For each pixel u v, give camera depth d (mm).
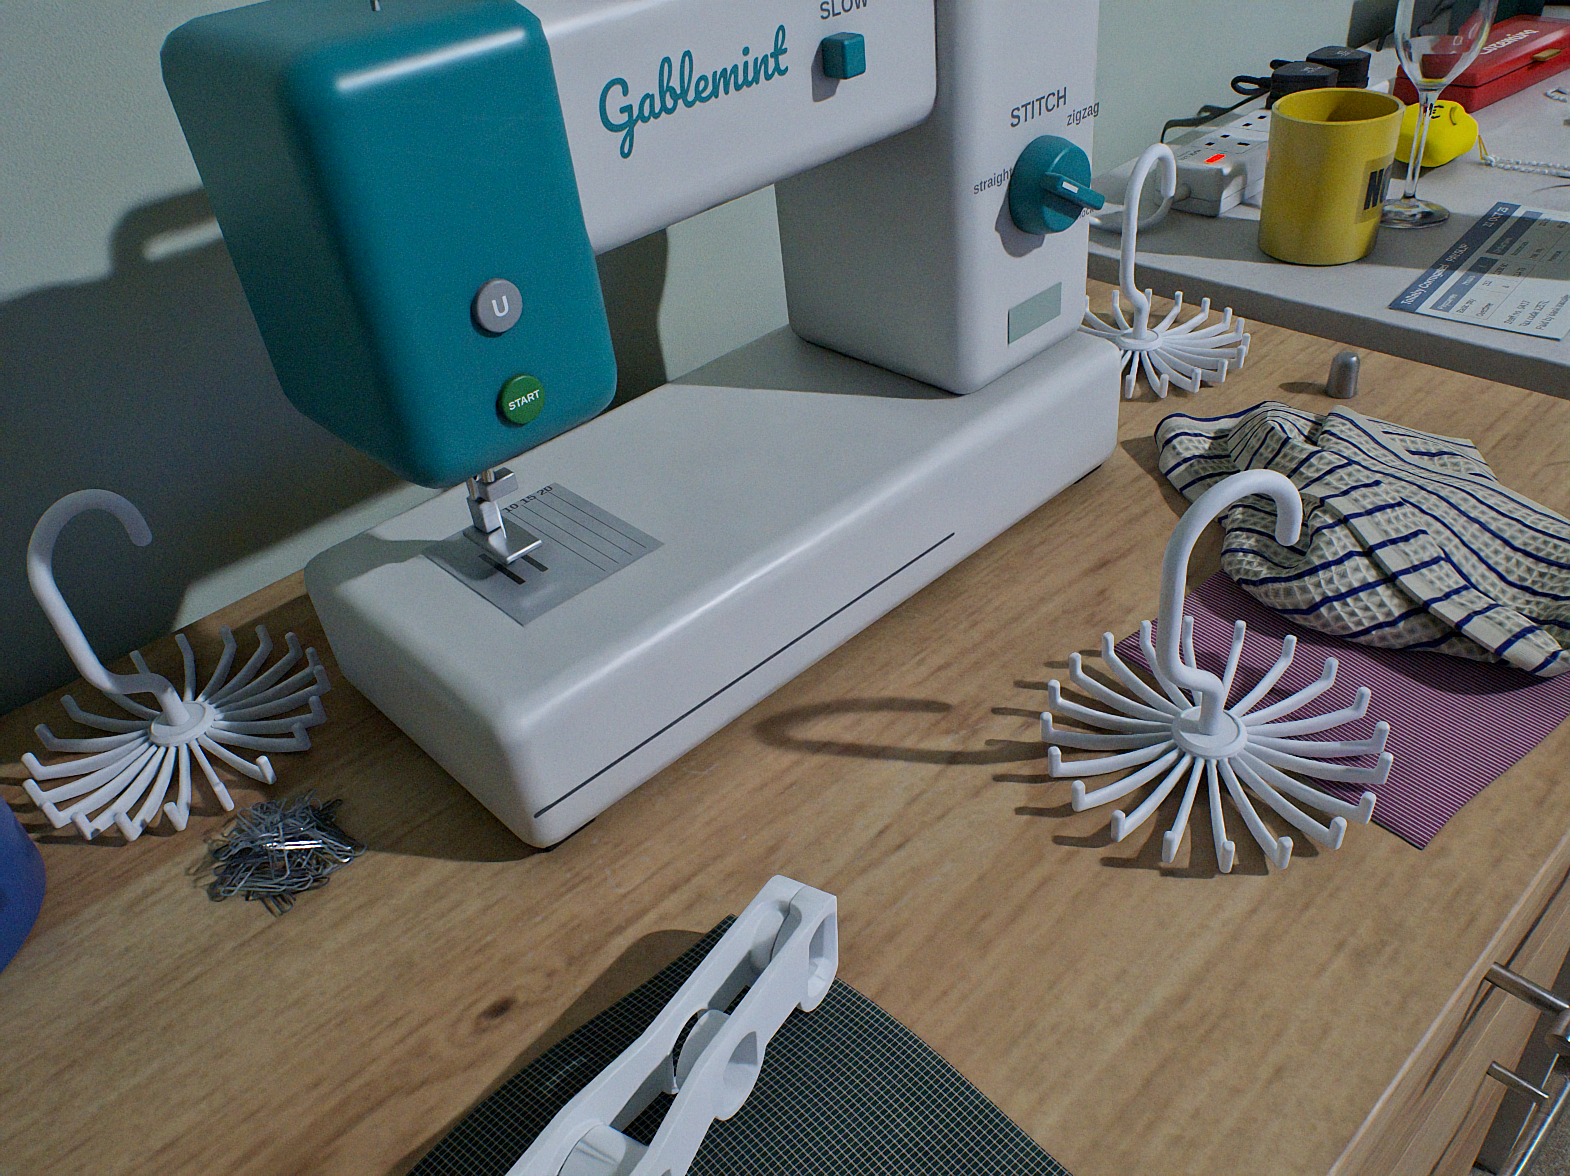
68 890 483
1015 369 597
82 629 606
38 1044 425
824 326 620
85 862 494
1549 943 704
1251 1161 350
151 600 625
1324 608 516
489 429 403
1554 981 917
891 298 574
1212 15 1086
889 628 564
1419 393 687
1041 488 606
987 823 463
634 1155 322
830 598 521
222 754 530
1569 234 835
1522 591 522
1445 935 403
